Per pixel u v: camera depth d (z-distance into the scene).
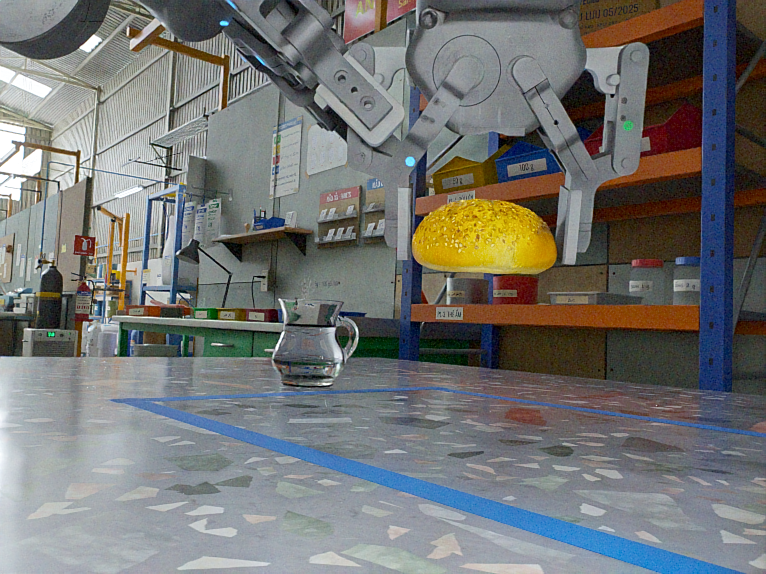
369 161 0.314
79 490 0.239
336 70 0.282
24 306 7.072
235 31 0.310
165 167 11.778
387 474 0.285
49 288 6.557
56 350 5.990
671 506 0.253
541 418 0.498
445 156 2.608
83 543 0.184
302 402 0.533
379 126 0.289
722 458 0.362
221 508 0.224
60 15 0.412
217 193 4.200
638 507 0.249
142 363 0.893
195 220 4.073
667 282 1.869
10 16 0.384
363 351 2.118
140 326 3.225
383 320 2.087
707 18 1.390
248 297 3.779
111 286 13.418
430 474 0.290
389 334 2.103
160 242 12.297
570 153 0.305
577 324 1.579
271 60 0.295
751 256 1.483
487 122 0.305
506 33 0.294
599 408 0.585
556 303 1.715
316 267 3.260
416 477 0.283
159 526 0.202
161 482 0.255
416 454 0.335
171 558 0.175
